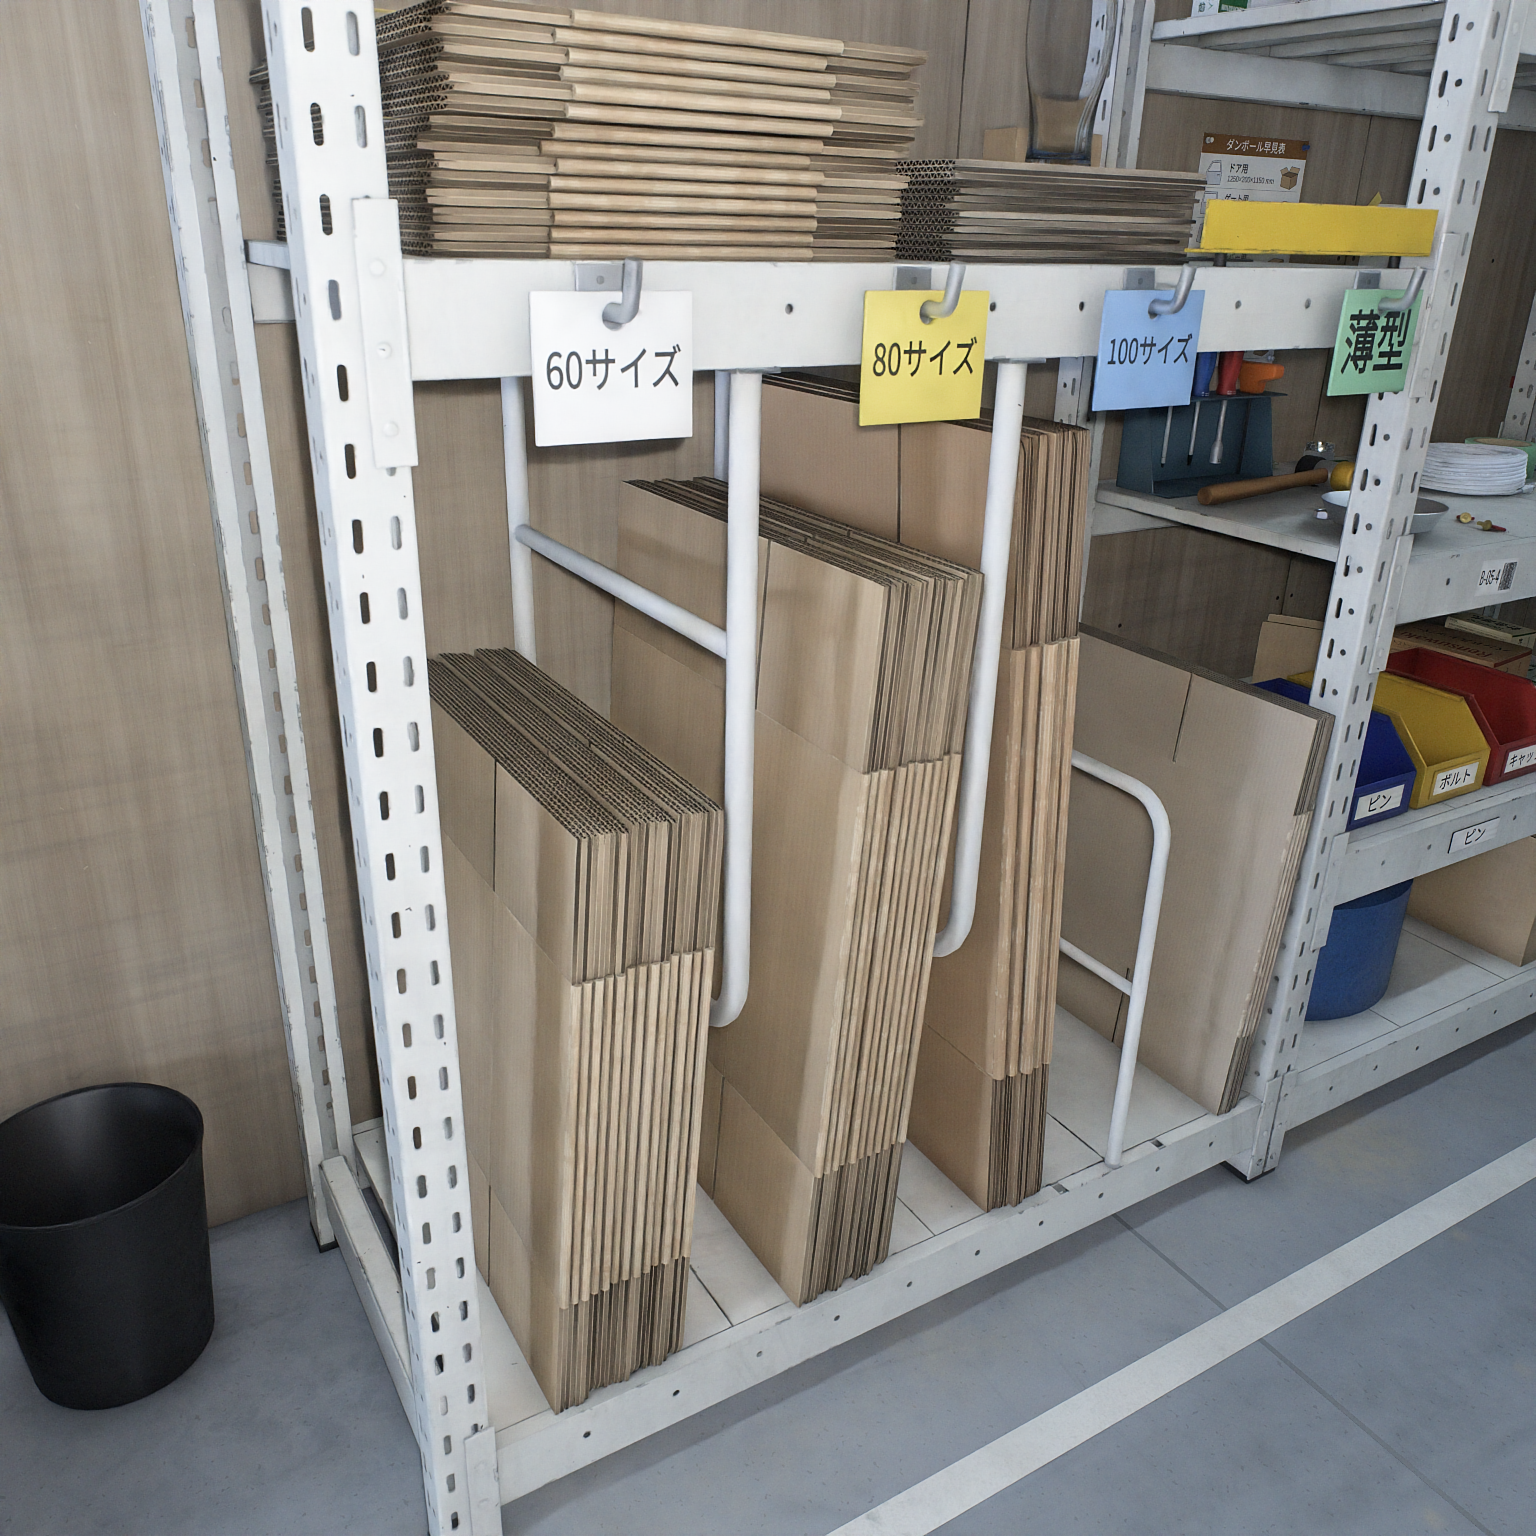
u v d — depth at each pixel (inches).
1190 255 78.02
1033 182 43.62
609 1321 50.09
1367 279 51.17
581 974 43.45
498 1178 52.83
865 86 38.99
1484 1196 70.93
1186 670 66.96
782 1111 54.43
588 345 34.75
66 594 52.83
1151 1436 56.27
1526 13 50.68
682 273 36.51
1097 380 44.52
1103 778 59.62
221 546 51.49
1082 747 73.63
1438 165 52.50
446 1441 49.73
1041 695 50.41
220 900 60.56
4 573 51.43
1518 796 72.55
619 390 35.64
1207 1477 54.48
